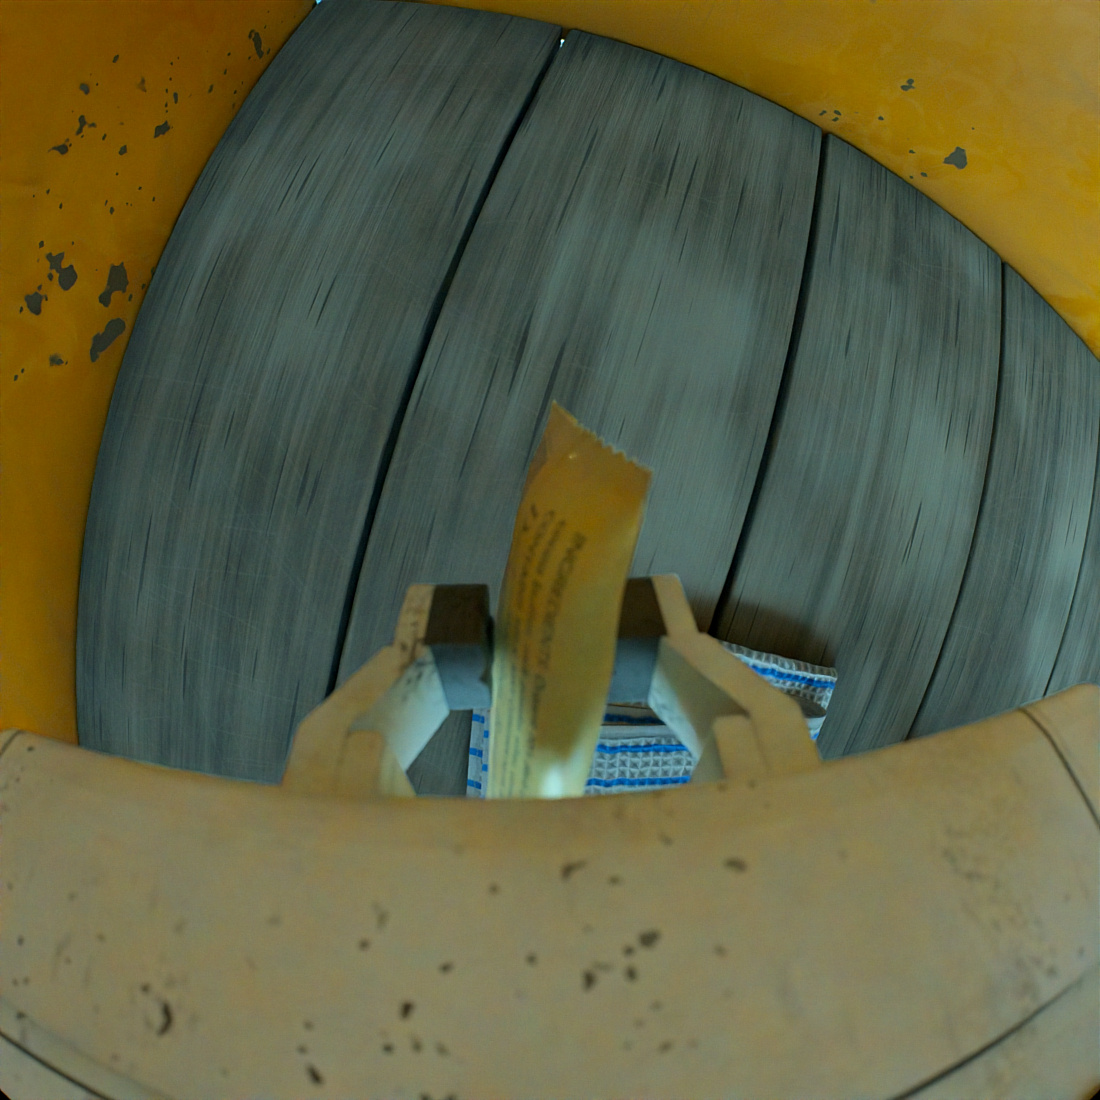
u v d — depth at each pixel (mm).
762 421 246
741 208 234
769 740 60
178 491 222
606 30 212
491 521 239
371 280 222
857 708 269
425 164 217
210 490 224
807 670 247
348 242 218
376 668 73
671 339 238
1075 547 283
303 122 206
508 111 217
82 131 111
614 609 65
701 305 237
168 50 125
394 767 64
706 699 72
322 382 225
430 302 226
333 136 210
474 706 88
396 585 237
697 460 245
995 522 268
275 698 237
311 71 201
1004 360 259
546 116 219
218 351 217
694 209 232
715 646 76
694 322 238
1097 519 284
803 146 232
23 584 174
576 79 218
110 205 154
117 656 226
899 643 267
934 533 263
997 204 212
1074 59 77
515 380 233
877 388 251
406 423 231
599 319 234
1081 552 284
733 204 233
